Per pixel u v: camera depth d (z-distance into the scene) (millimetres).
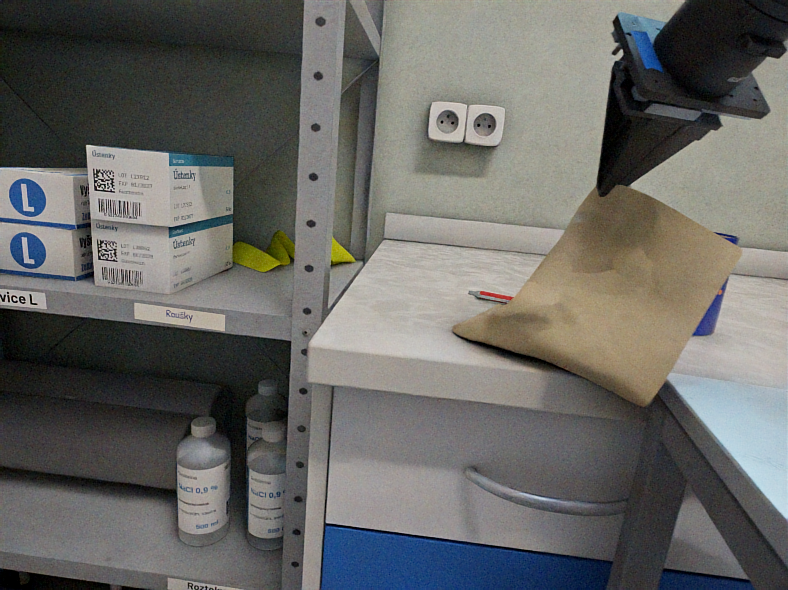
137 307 599
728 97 333
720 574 449
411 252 853
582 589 465
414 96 919
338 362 400
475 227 953
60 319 1090
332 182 558
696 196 922
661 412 354
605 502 407
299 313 581
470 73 902
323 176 540
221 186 727
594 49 876
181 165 610
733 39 294
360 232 953
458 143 933
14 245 640
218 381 1096
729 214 926
